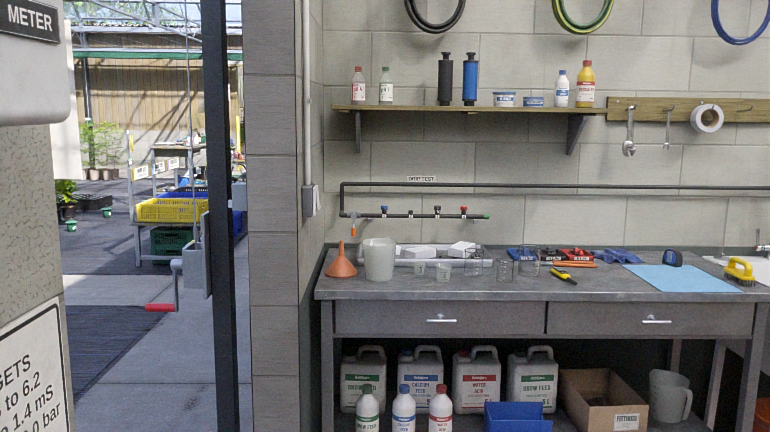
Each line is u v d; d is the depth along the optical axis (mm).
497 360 2546
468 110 2334
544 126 2574
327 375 2109
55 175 6882
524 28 2501
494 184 2564
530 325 2091
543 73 2535
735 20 2514
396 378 2761
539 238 2660
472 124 2565
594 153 2599
